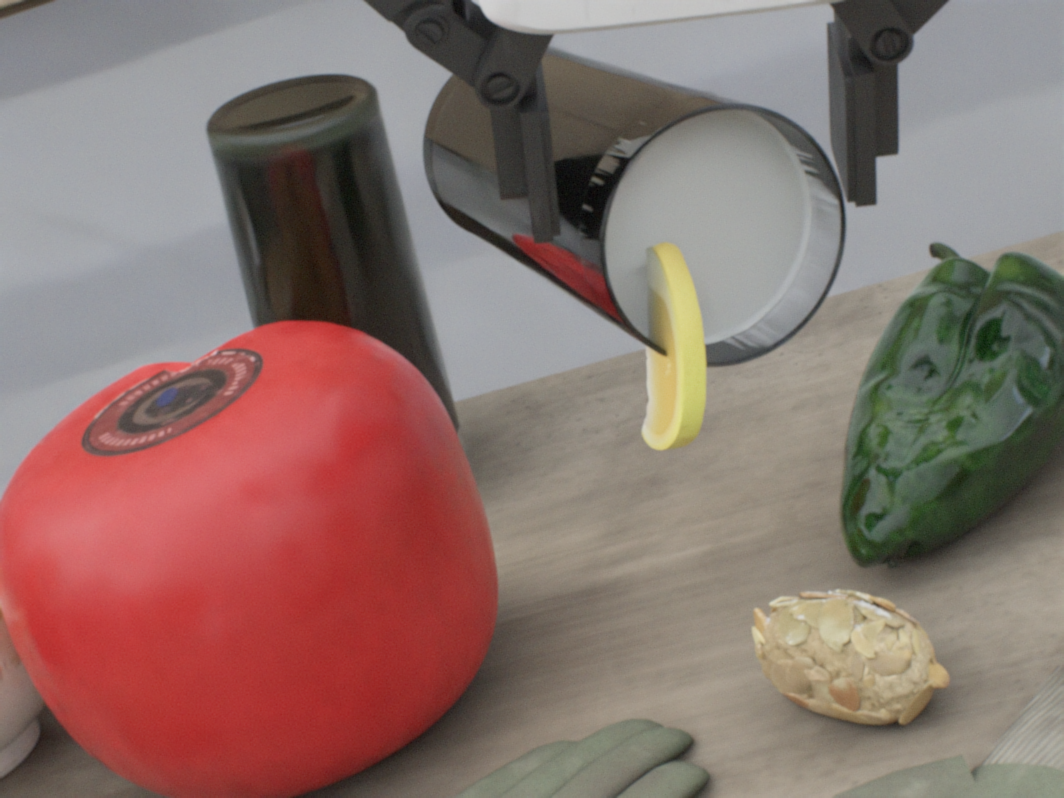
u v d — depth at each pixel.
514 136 0.681
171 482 0.796
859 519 0.825
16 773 0.935
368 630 0.804
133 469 0.808
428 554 0.817
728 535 0.901
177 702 0.801
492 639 0.896
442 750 0.845
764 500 0.913
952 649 0.791
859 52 0.673
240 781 0.820
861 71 0.669
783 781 0.763
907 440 0.826
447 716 0.862
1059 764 0.708
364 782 0.845
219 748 0.809
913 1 0.665
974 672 0.776
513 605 0.912
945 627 0.803
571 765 0.792
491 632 0.857
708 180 0.701
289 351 0.842
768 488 0.920
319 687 0.803
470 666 0.843
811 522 0.888
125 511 0.796
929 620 0.809
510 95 0.670
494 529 0.967
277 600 0.790
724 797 0.766
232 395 0.825
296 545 0.790
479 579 0.842
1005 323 0.834
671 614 0.868
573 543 0.936
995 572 0.820
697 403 0.684
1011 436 0.821
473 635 0.840
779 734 0.784
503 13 0.638
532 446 1.017
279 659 0.795
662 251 0.685
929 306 0.852
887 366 0.847
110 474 0.812
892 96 0.681
